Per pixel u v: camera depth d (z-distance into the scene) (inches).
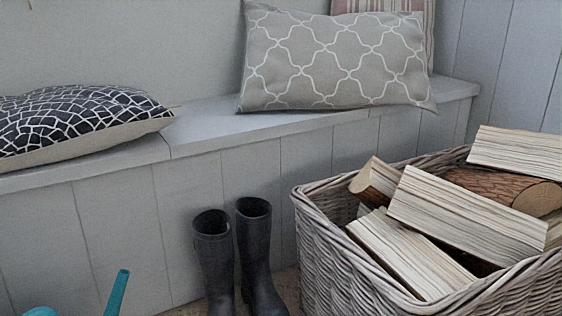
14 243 32.12
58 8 37.23
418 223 30.56
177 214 37.81
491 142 38.84
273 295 39.41
